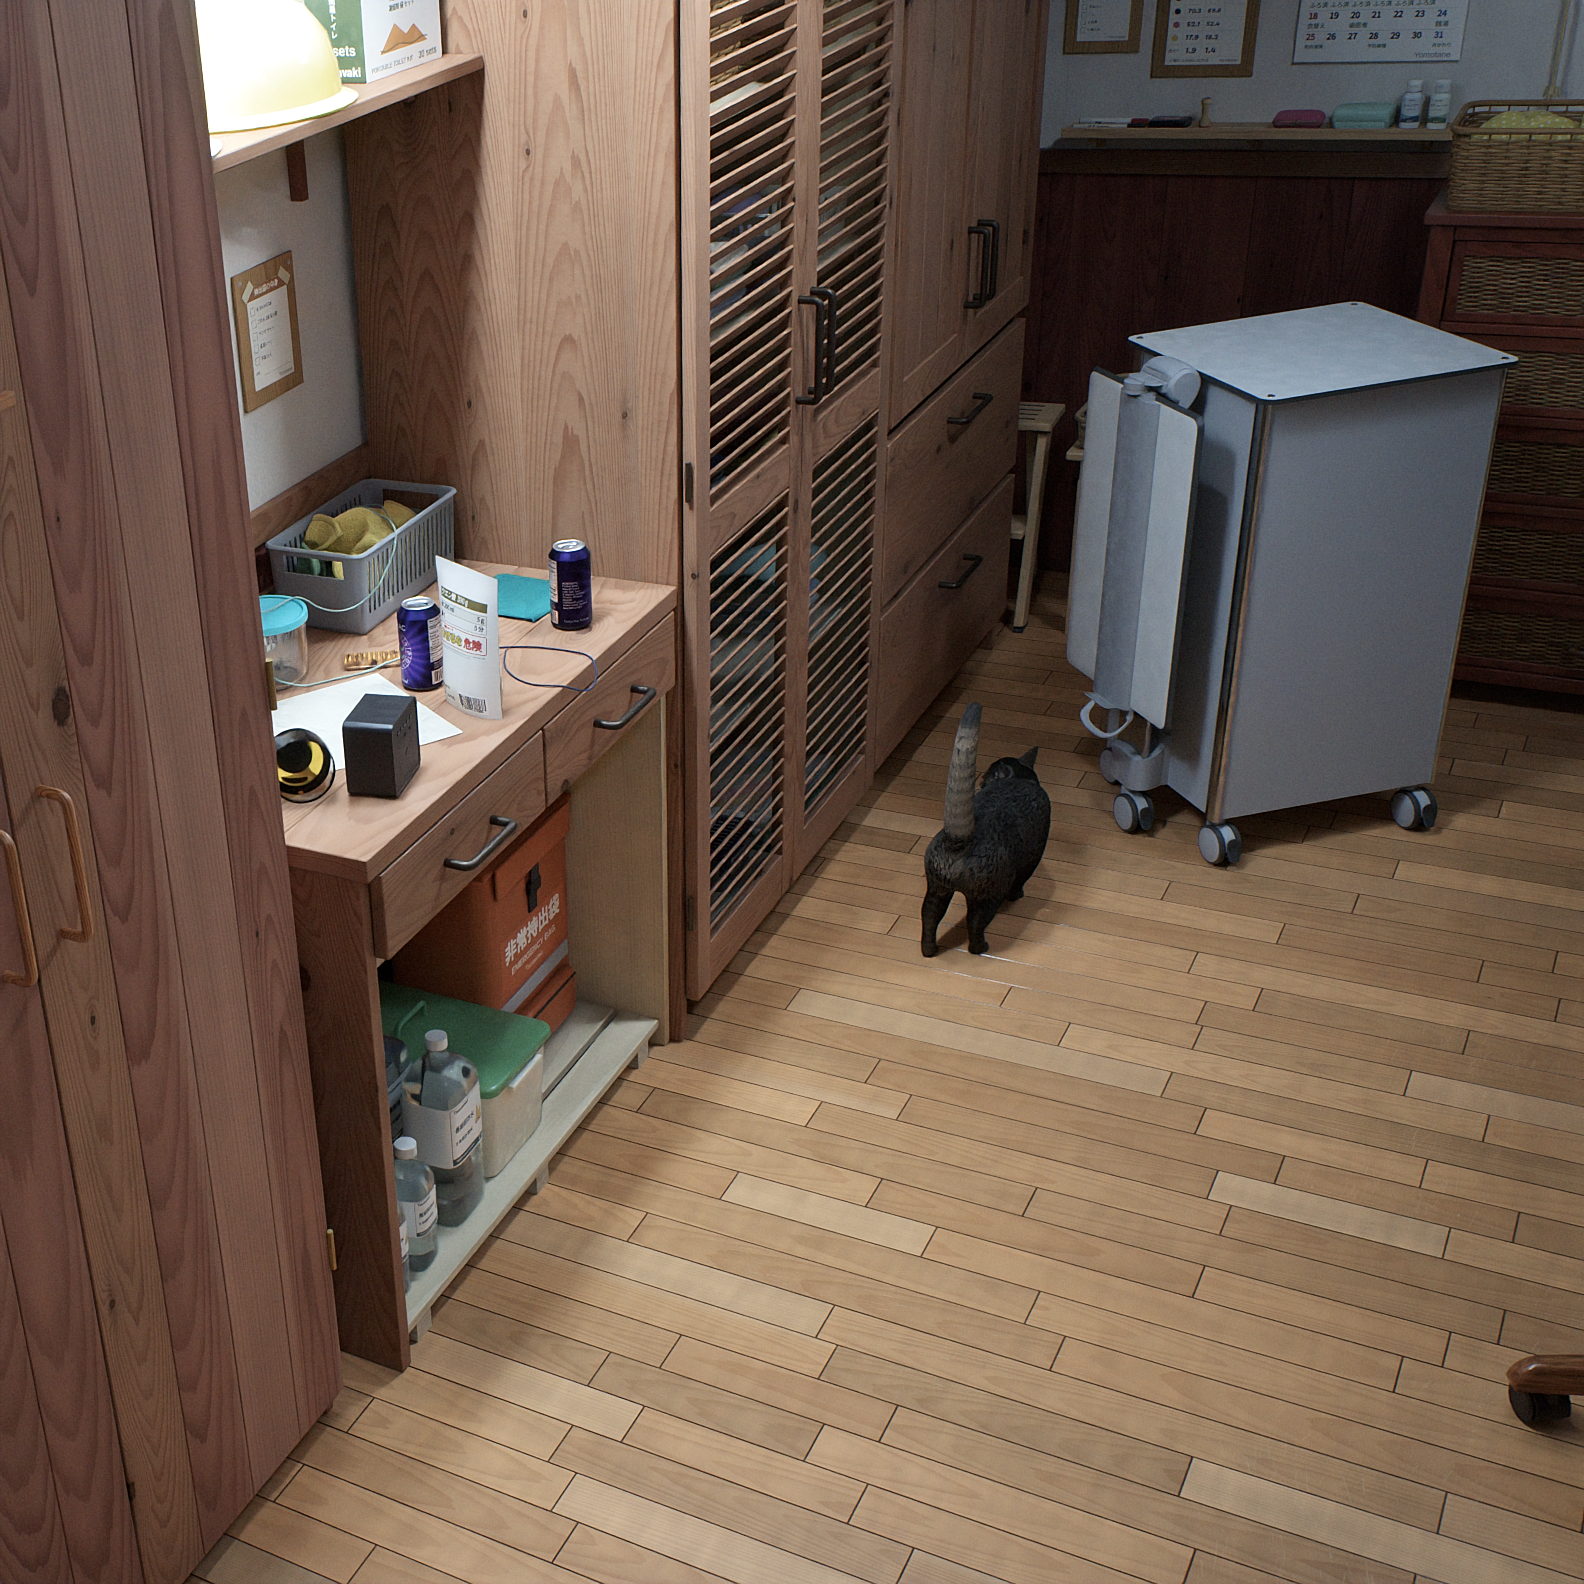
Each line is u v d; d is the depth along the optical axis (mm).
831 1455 2708
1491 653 4246
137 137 1990
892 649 4053
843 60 3520
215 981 2384
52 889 2099
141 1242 2357
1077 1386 2767
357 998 2646
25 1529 2271
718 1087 3427
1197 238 4616
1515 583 4160
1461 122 3989
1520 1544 2473
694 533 3124
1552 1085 3205
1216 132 4414
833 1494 2650
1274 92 4417
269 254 3067
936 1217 3090
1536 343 3958
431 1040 2995
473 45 2961
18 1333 2192
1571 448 4008
